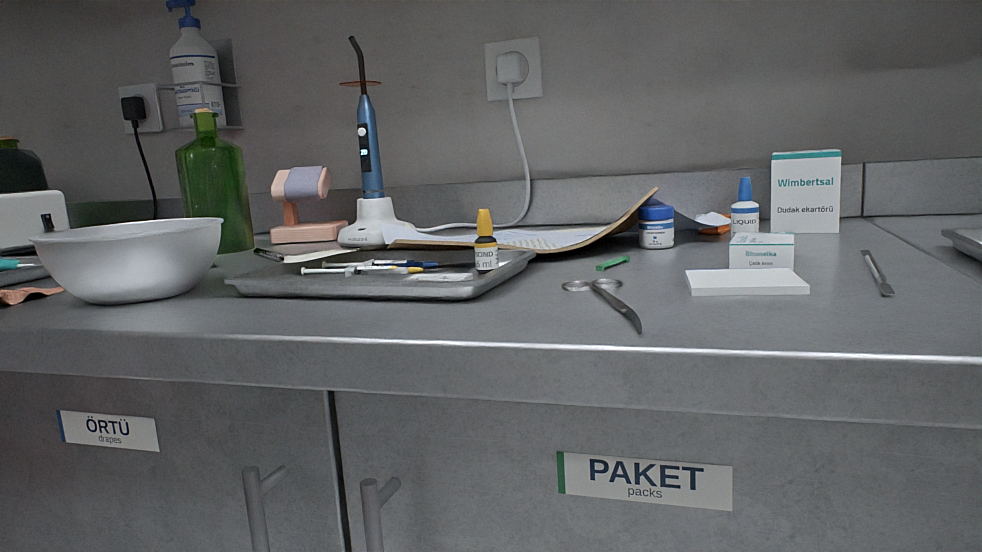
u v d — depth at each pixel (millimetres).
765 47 877
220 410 529
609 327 420
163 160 1219
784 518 405
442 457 473
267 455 523
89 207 1267
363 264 668
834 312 421
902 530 385
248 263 806
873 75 845
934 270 522
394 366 428
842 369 344
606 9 929
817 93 868
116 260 561
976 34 803
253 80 1127
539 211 993
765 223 862
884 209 851
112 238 553
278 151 1139
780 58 874
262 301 572
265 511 535
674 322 422
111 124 1240
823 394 349
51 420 593
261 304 560
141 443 563
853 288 481
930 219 801
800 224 754
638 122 945
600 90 953
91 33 1214
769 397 358
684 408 374
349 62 1066
